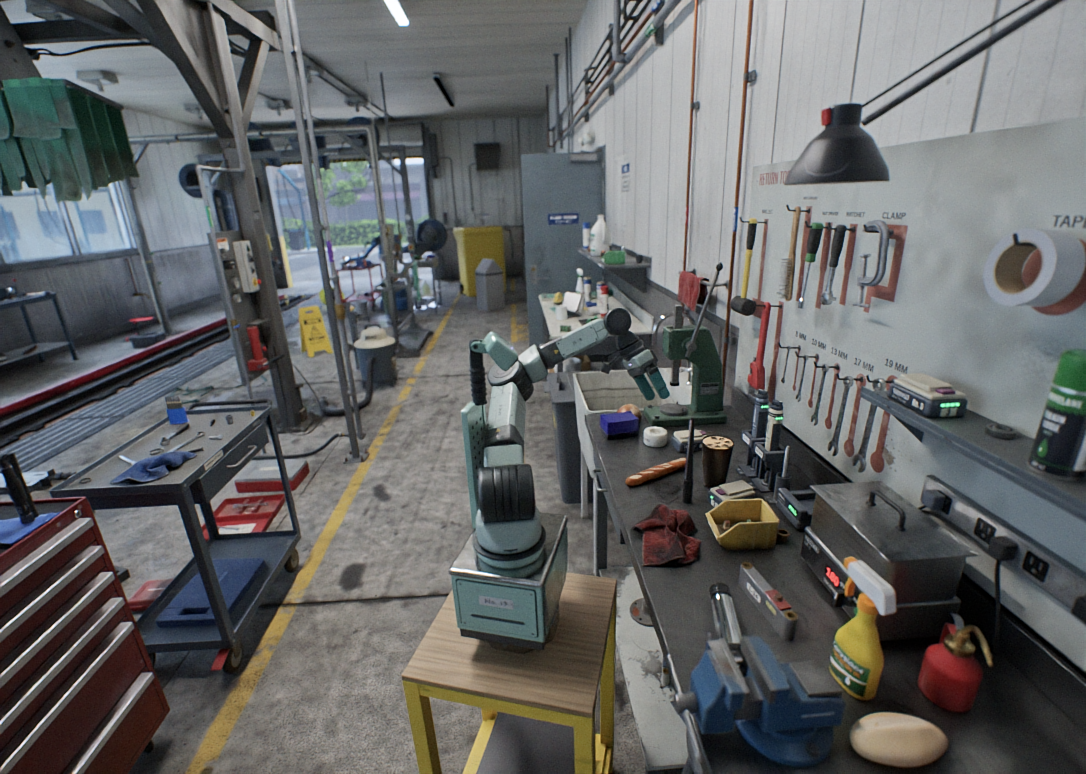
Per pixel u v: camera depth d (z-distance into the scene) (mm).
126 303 8873
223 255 3627
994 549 895
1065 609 820
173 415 2328
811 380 1528
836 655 907
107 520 3187
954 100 1013
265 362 3939
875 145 869
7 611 1248
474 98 9840
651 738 1564
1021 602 896
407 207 10036
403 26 5750
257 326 4067
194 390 5560
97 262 8283
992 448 832
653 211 3251
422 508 3202
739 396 2067
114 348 7591
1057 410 722
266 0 4861
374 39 6142
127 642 1616
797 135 1579
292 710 1915
